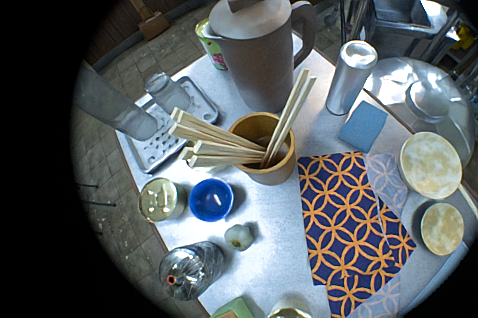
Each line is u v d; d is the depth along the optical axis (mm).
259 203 348
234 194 356
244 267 308
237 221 337
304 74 227
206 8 2014
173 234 331
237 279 300
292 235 325
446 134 570
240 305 266
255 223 335
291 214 339
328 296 274
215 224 336
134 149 384
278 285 295
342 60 277
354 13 1348
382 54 1094
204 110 420
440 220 313
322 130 398
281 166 239
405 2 1014
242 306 269
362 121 385
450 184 298
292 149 252
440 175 326
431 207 310
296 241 321
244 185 362
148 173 377
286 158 244
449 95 622
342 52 277
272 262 310
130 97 1593
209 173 357
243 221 337
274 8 238
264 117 287
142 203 315
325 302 281
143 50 1817
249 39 229
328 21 1753
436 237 303
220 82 457
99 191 1270
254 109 402
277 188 357
